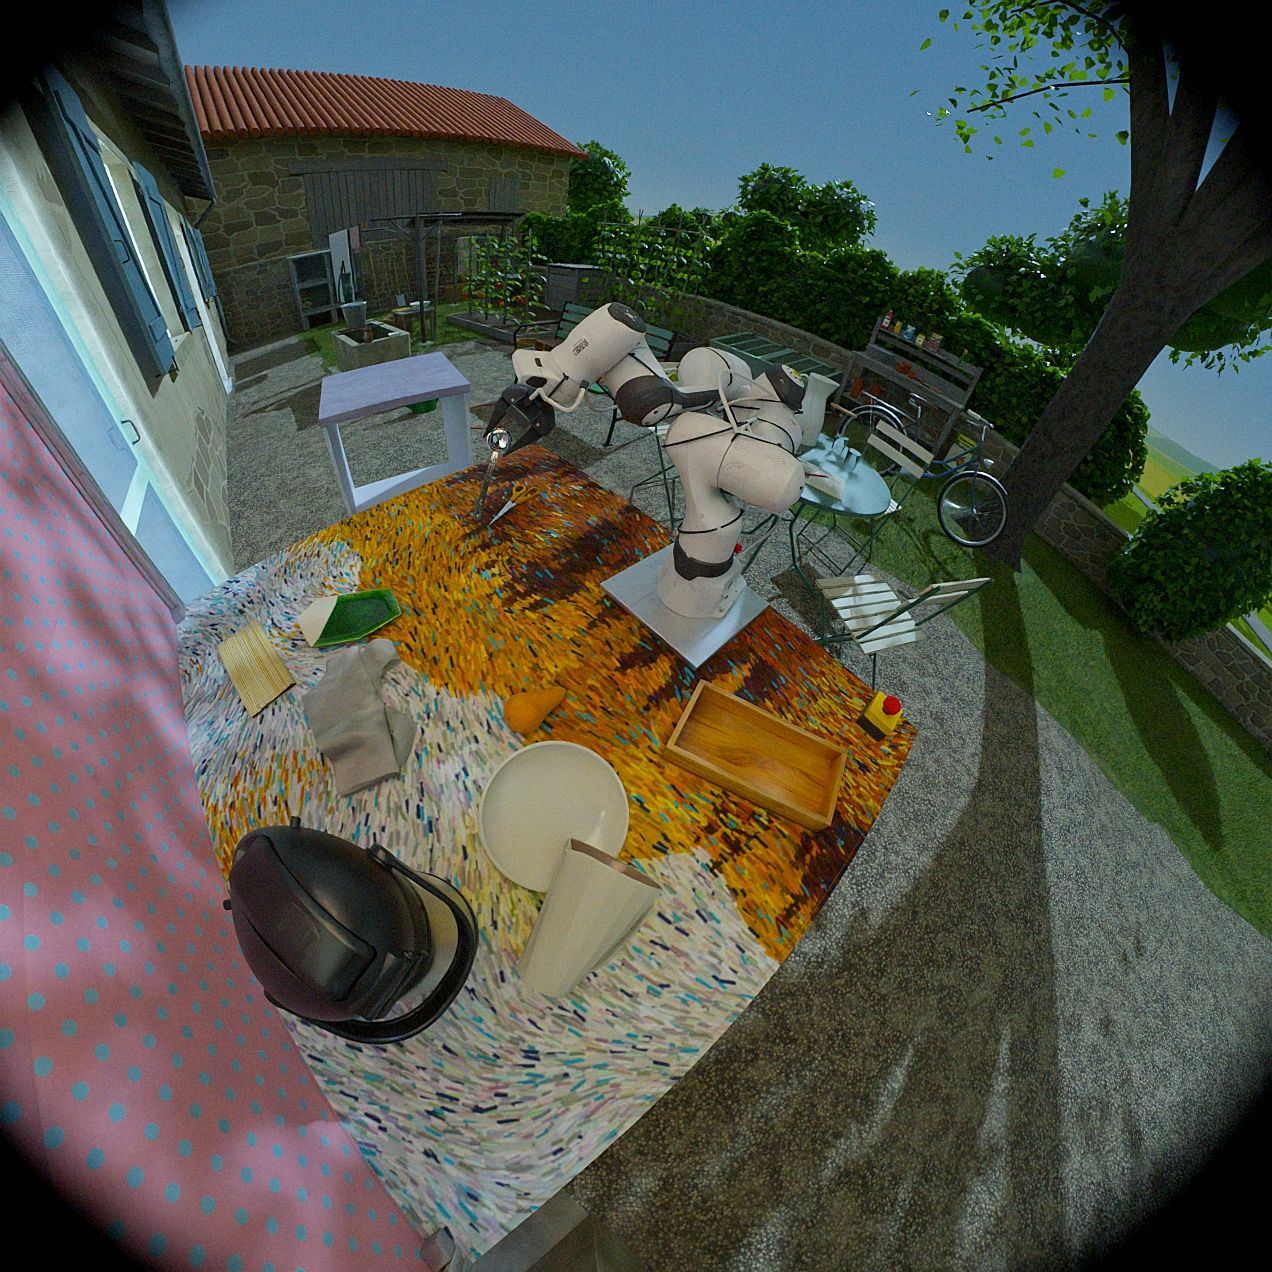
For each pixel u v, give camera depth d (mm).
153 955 221
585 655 807
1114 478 2949
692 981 460
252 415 3056
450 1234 197
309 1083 273
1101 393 1696
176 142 1531
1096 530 3022
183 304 1731
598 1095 343
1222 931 837
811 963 1020
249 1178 133
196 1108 147
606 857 550
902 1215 451
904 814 1385
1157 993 736
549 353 581
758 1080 772
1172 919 938
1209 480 1721
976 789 1467
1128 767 1580
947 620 2211
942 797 1438
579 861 446
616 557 996
